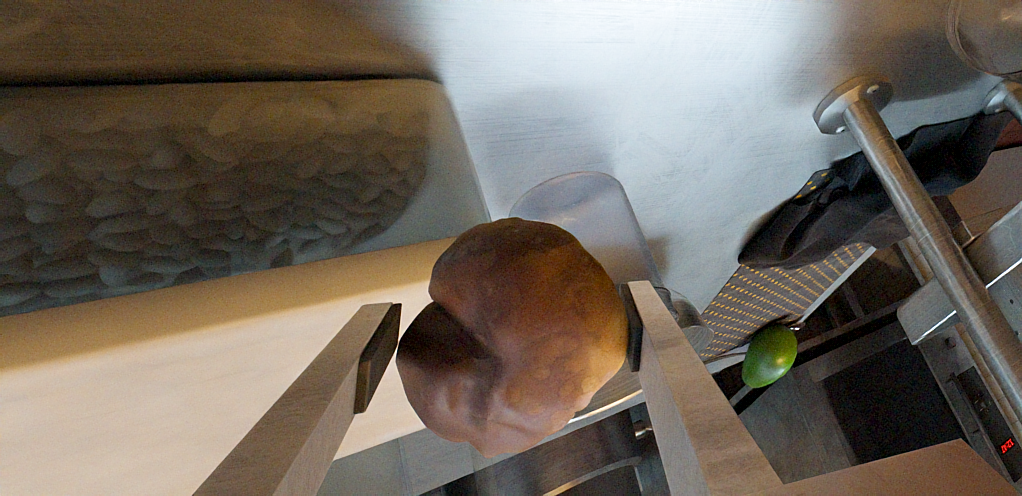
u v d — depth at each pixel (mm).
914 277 2828
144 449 199
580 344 144
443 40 257
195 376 184
